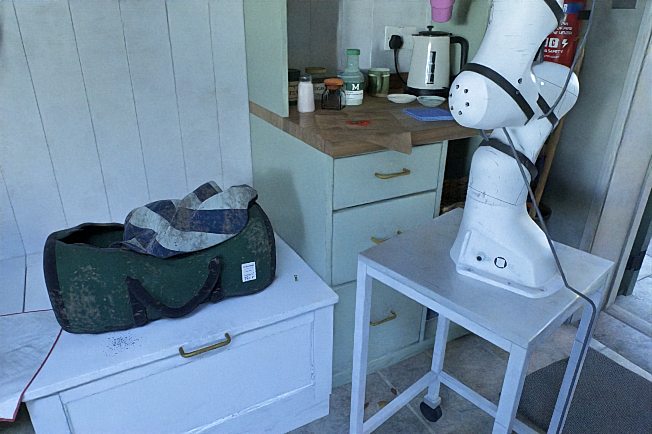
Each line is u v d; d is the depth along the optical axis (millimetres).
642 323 1953
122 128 1443
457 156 1867
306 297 1260
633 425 1471
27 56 1259
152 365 1098
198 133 1564
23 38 1241
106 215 1517
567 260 961
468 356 1762
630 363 1740
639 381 1638
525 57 743
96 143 1425
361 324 1035
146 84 1429
